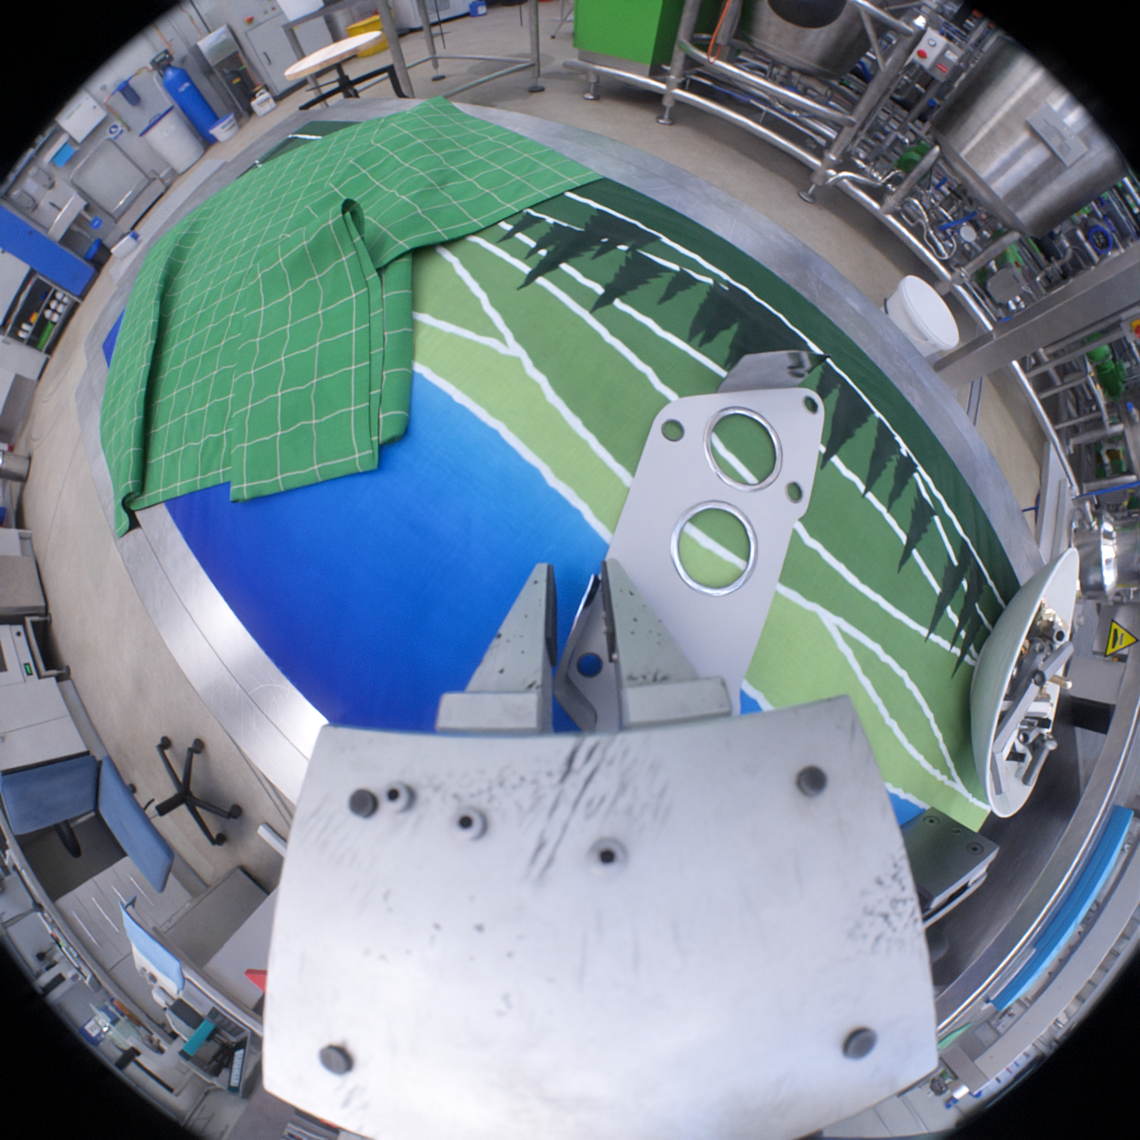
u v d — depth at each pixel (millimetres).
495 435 161
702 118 1118
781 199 1099
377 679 157
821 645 162
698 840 51
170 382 155
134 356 154
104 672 942
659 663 98
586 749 66
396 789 58
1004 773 114
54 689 734
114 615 957
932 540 167
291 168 163
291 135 167
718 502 159
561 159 167
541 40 1151
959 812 163
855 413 167
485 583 159
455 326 163
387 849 51
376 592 158
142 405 140
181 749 955
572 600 160
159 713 955
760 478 164
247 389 152
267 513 157
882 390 168
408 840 53
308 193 162
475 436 161
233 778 963
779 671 161
